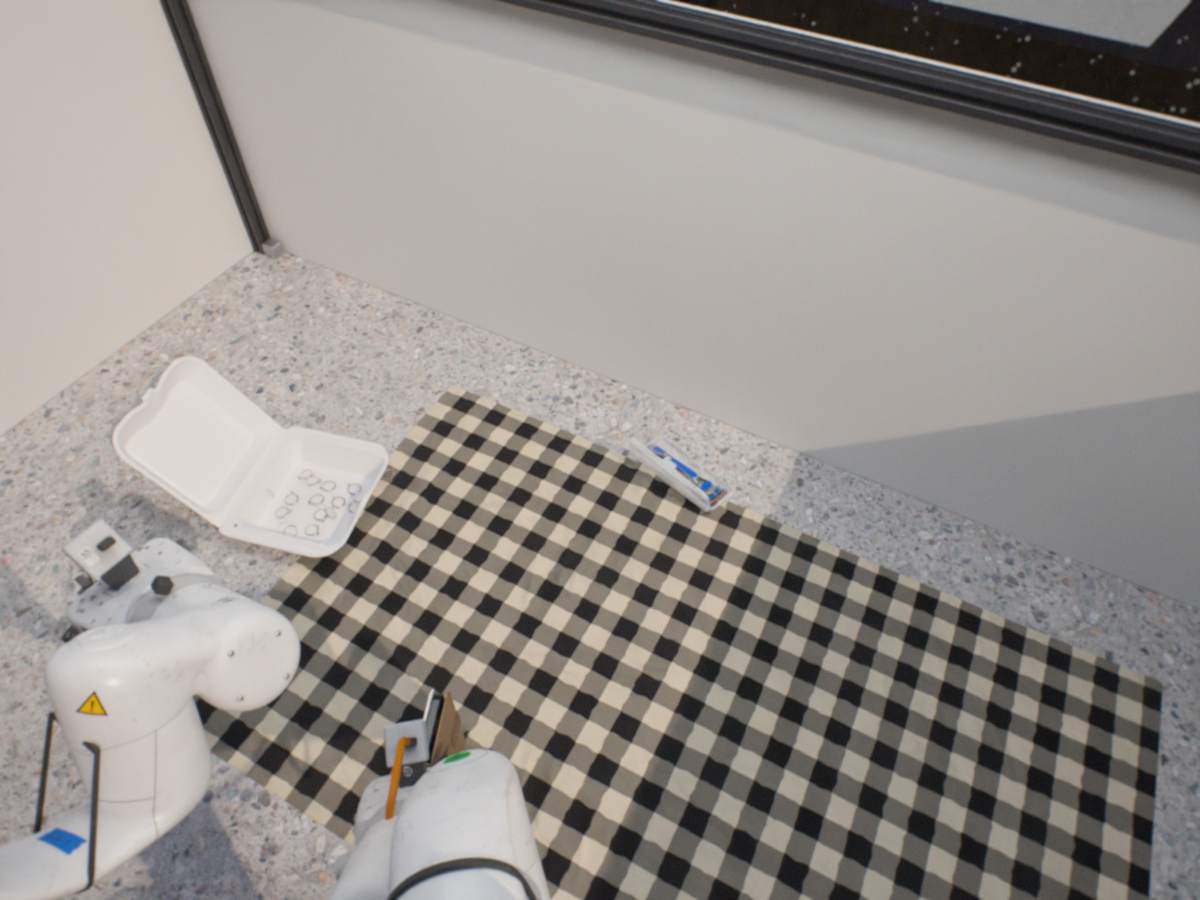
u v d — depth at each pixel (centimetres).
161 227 133.9
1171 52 200.5
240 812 87.5
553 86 99.1
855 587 108.2
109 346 133.7
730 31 80.9
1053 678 100.2
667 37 84.5
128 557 63.6
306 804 88.2
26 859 45.3
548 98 100.7
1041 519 109.8
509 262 125.7
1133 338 85.8
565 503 116.4
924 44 114.4
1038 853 86.6
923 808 89.5
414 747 68.7
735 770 91.8
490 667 99.4
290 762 91.2
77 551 61.0
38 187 113.0
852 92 82.1
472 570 108.6
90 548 61.6
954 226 86.8
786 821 88.3
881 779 91.5
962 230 86.7
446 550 110.6
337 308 144.0
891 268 94.1
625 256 113.1
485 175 115.2
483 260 128.4
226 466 113.7
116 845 47.4
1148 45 201.8
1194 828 88.7
